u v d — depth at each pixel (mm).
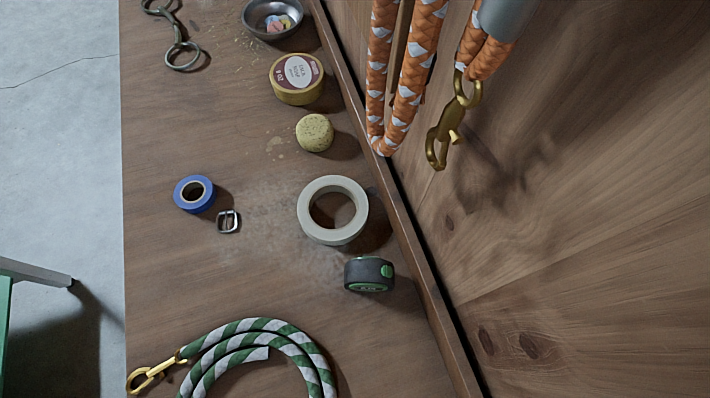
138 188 558
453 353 398
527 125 206
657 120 133
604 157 161
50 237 1441
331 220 534
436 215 402
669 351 156
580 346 216
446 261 413
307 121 574
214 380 430
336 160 582
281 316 472
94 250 1417
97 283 1358
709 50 112
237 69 673
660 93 129
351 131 608
